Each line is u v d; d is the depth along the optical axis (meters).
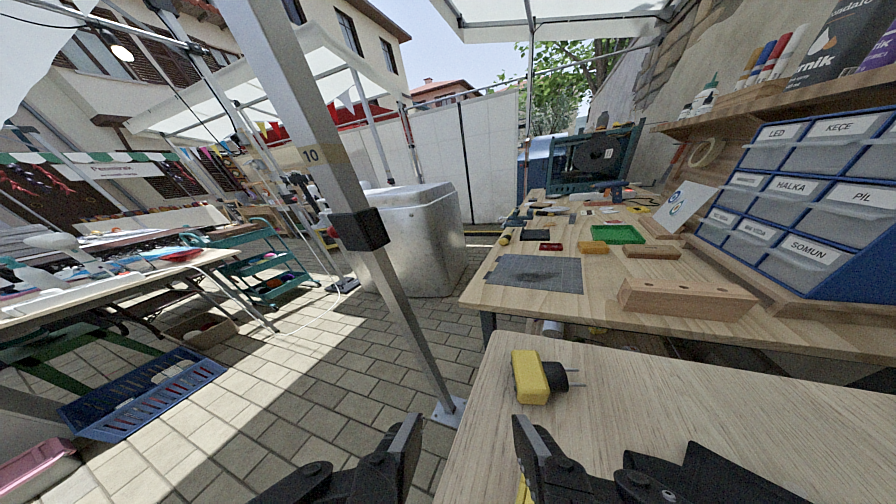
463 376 0.994
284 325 1.524
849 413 0.187
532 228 0.823
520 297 0.426
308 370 1.131
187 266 0.973
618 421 0.202
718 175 0.667
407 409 0.890
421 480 0.678
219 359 1.284
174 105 2.377
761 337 0.283
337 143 0.271
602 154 1.099
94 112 4.236
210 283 2.432
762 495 0.145
